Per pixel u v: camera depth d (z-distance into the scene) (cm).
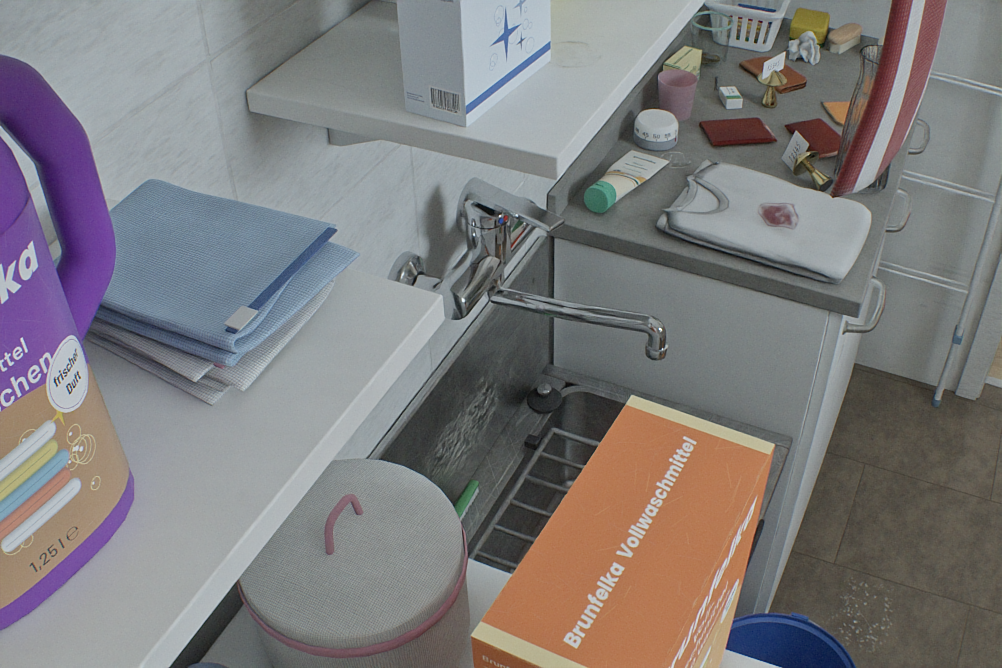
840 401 213.3
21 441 36.9
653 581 54.7
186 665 87.6
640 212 141.6
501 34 68.9
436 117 70.0
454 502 134.8
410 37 67.0
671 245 135.8
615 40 79.1
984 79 191.4
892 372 245.6
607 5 84.3
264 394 50.4
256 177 79.3
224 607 91.4
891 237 223.6
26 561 39.0
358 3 85.1
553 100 71.9
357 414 50.5
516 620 53.1
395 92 73.3
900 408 236.7
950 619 191.5
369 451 110.9
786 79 160.8
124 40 61.8
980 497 214.9
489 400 136.0
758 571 166.9
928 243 220.0
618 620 52.9
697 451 61.7
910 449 226.7
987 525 208.8
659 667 50.6
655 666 50.7
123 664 38.7
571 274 145.6
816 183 143.7
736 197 141.2
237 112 74.8
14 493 37.4
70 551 41.1
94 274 41.9
